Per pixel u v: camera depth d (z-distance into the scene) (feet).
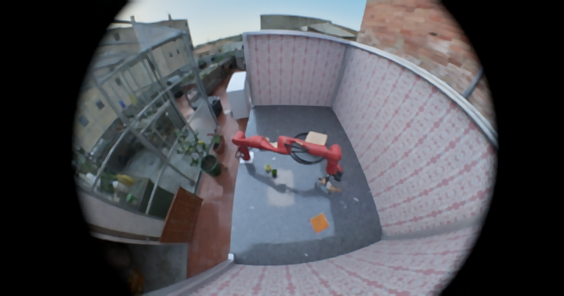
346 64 3.961
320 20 12.836
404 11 2.885
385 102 2.465
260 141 2.454
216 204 5.033
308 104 5.812
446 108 0.917
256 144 2.501
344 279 0.981
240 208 2.765
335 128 4.853
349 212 2.758
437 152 1.175
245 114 8.173
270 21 13.008
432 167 1.270
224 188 5.601
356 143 3.995
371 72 2.746
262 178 3.344
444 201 0.908
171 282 2.082
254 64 4.053
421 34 2.765
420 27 2.561
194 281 0.688
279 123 4.855
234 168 6.375
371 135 3.176
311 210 2.825
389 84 2.200
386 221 2.270
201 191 5.338
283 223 2.605
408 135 1.868
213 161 5.603
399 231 1.767
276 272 1.572
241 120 8.981
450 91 0.740
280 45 3.529
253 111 5.341
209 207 4.886
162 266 2.427
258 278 1.293
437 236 0.761
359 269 1.130
